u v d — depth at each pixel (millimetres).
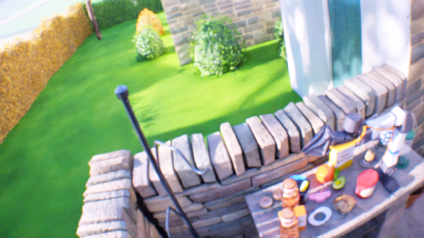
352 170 1216
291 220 823
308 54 2773
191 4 4815
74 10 10505
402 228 1353
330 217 996
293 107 1452
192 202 1303
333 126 1306
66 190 2425
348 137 873
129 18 11805
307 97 1457
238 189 1293
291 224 834
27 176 2696
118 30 10319
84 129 3680
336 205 1026
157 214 1256
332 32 2615
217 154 1252
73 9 10705
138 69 5574
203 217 1332
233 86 3973
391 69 1456
